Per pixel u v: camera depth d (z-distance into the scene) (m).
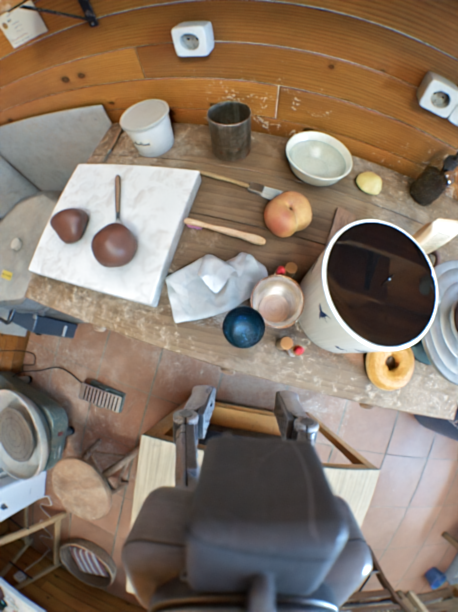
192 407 0.117
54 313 0.866
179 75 0.412
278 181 0.501
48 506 1.112
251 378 1.201
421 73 0.237
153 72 0.408
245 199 0.497
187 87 0.444
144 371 1.243
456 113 0.247
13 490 0.807
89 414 1.218
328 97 0.382
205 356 0.444
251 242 0.465
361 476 0.460
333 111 0.411
